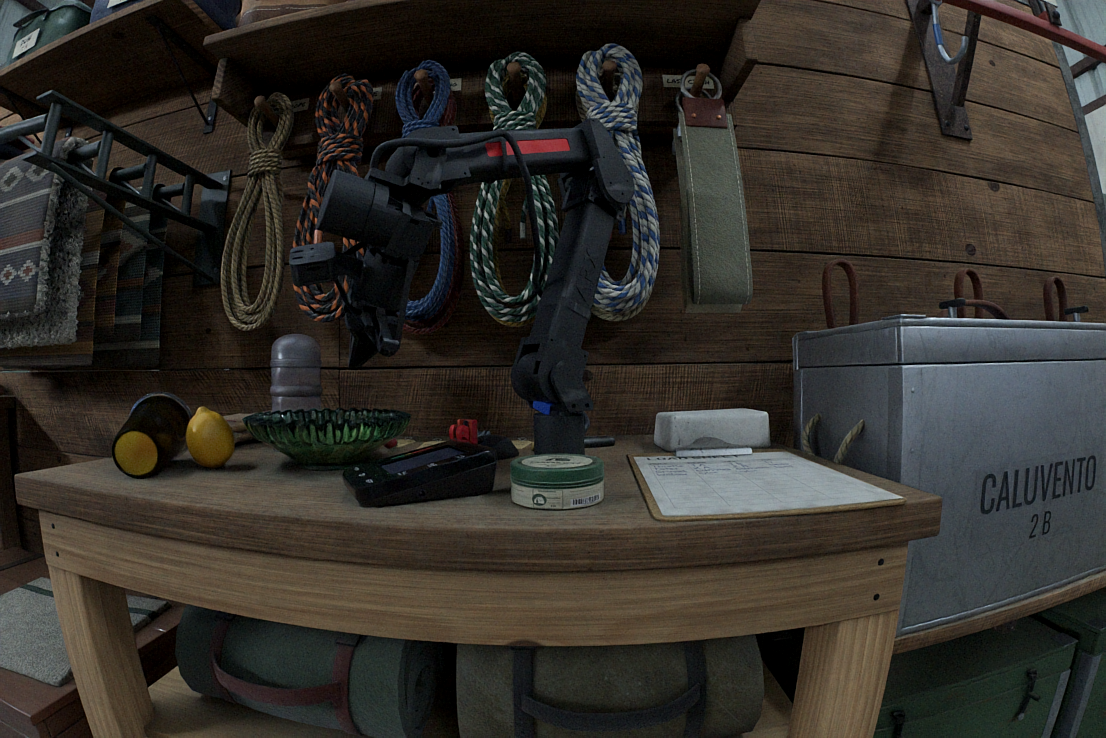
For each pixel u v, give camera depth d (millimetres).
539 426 573
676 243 926
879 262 913
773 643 793
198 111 967
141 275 829
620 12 709
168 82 937
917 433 485
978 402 486
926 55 914
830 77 929
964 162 915
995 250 905
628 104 734
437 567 364
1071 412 482
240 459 607
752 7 666
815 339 703
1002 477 482
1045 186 905
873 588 369
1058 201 901
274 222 798
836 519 356
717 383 916
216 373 945
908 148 920
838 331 634
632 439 851
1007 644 597
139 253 830
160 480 445
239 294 788
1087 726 521
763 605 372
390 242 458
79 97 880
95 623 401
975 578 479
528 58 761
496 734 475
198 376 946
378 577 381
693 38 769
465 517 389
